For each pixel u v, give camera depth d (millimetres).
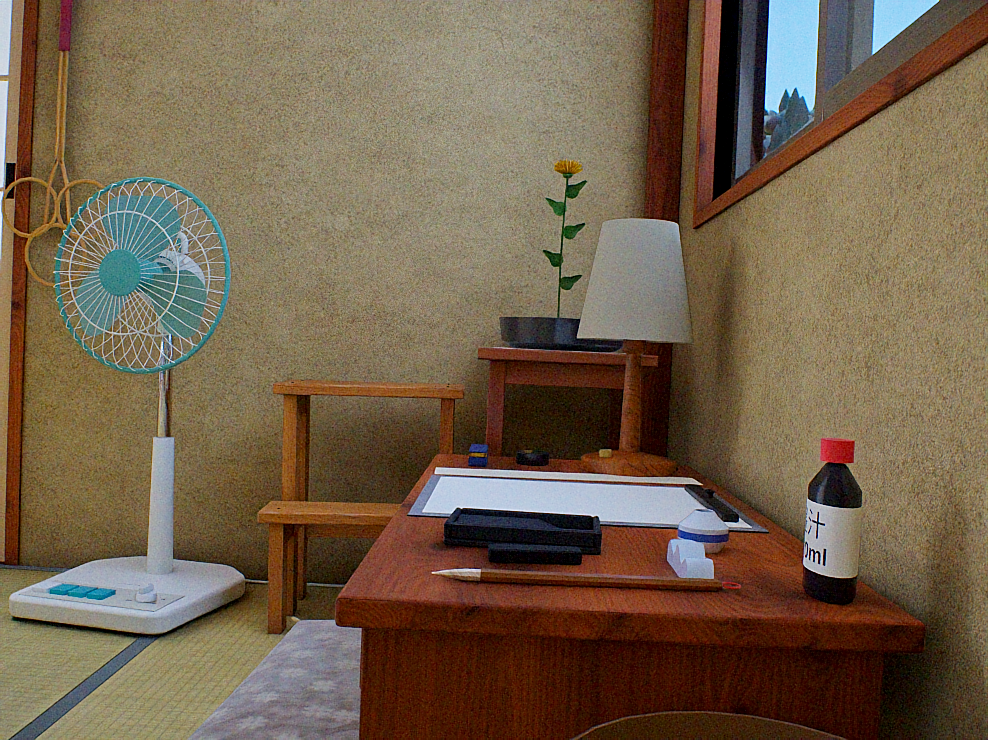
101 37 1779
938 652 617
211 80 1778
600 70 1765
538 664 618
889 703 691
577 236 1775
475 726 620
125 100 1782
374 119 1775
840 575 620
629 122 1767
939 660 615
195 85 1779
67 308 1796
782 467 996
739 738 567
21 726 1081
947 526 615
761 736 563
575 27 1763
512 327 1540
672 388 1698
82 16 1779
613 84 1765
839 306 844
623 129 1767
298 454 1595
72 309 1796
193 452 1800
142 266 1543
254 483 1799
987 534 562
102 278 1511
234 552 1804
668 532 854
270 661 1097
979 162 593
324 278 1785
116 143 1785
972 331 594
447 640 619
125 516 1806
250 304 1789
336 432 1794
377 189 1779
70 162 1787
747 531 870
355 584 621
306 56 1774
